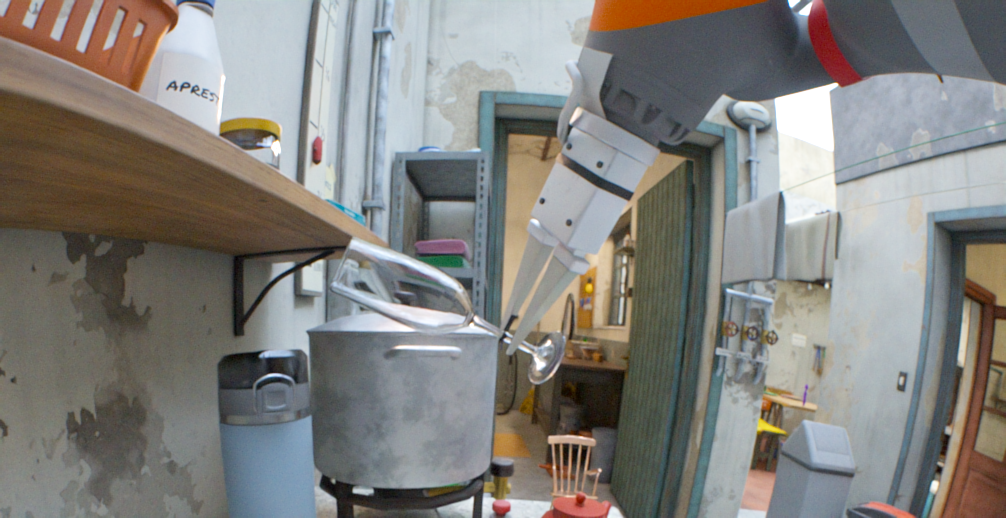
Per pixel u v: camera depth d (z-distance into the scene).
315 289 0.831
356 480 0.540
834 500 2.209
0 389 0.255
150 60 0.150
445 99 1.646
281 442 0.367
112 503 0.405
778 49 0.170
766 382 5.908
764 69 0.190
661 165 2.528
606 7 0.189
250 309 0.593
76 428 0.345
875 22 0.076
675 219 2.060
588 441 0.697
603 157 0.277
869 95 1.514
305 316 0.843
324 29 0.591
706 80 0.202
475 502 0.646
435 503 0.559
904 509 2.074
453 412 0.521
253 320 0.650
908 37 0.069
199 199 0.276
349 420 0.516
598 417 4.695
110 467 0.398
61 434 0.328
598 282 4.795
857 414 2.424
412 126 1.498
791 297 5.369
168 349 0.465
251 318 0.643
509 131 1.816
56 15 0.081
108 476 0.396
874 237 1.973
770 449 4.292
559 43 1.466
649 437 2.626
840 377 2.583
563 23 1.414
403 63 1.212
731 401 2.035
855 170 1.945
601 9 0.194
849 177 2.030
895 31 0.071
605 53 0.211
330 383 0.513
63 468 0.335
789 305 5.420
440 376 0.497
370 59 0.903
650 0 0.165
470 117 1.674
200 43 0.224
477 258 1.385
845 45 0.116
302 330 0.839
